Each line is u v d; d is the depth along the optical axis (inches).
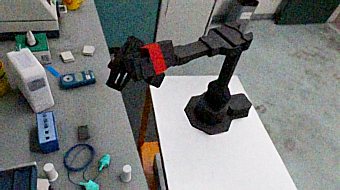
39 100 30.98
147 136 73.04
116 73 24.77
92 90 36.35
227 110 40.69
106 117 33.48
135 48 25.13
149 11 85.29
